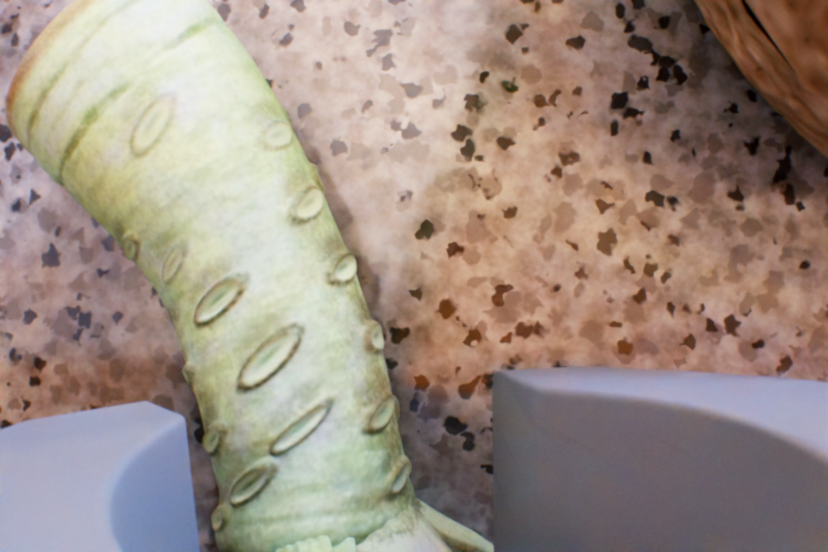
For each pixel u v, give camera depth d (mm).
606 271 121
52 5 131
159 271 102
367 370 102
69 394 125
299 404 96
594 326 120
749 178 120
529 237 122
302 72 127
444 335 122
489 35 125
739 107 121
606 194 122
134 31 97
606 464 67
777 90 93
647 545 63
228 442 98
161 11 99
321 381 98
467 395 121
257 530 95
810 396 58
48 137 99
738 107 121
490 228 123
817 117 90
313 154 126
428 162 124
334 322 100
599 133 122
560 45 124
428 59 125
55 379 126
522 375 89
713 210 120
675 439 59
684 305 119
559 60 124
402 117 125
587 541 70
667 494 60
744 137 121
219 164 98
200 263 98
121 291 126
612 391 67
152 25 97
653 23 123
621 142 122
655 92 122
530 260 122
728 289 119
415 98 125
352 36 127
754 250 119
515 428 87
